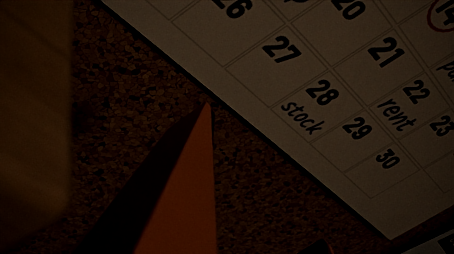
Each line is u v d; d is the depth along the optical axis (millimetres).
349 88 215
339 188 255
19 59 54
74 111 208
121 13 178
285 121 221
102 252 77
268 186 255
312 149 235
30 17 58
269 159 242
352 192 259
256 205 263
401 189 264
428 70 215
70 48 63
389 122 231
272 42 194
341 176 250
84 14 180
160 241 74
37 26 59
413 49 206
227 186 250
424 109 229
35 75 55
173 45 189
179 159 98
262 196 259
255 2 182
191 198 92
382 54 206
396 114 228
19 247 260
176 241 78
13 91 51
